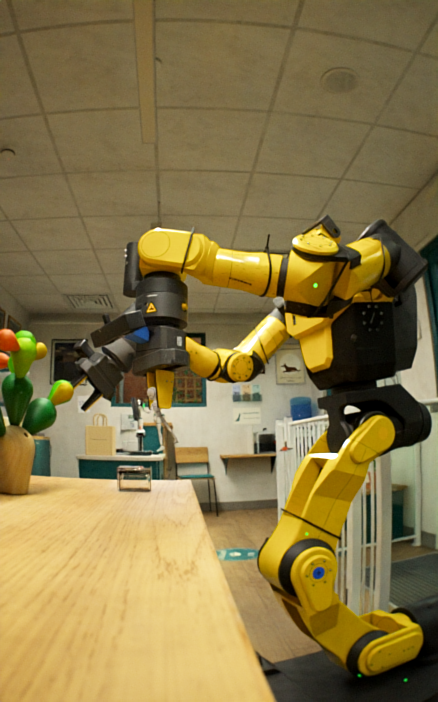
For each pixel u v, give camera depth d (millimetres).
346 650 846
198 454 5302
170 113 2155
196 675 104
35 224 3247
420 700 694
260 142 2429
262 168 2697
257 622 1709
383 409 1064
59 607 154
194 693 93
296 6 1460
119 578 205
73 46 1614
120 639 129
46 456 4989
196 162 2617
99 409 5374
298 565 828
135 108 2091
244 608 1902
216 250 741
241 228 3518
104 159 2520
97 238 3579
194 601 174
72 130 2213
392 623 940
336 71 1825
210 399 5546
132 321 639
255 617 1773
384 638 844
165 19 1524
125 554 257
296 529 898
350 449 940
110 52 1685
